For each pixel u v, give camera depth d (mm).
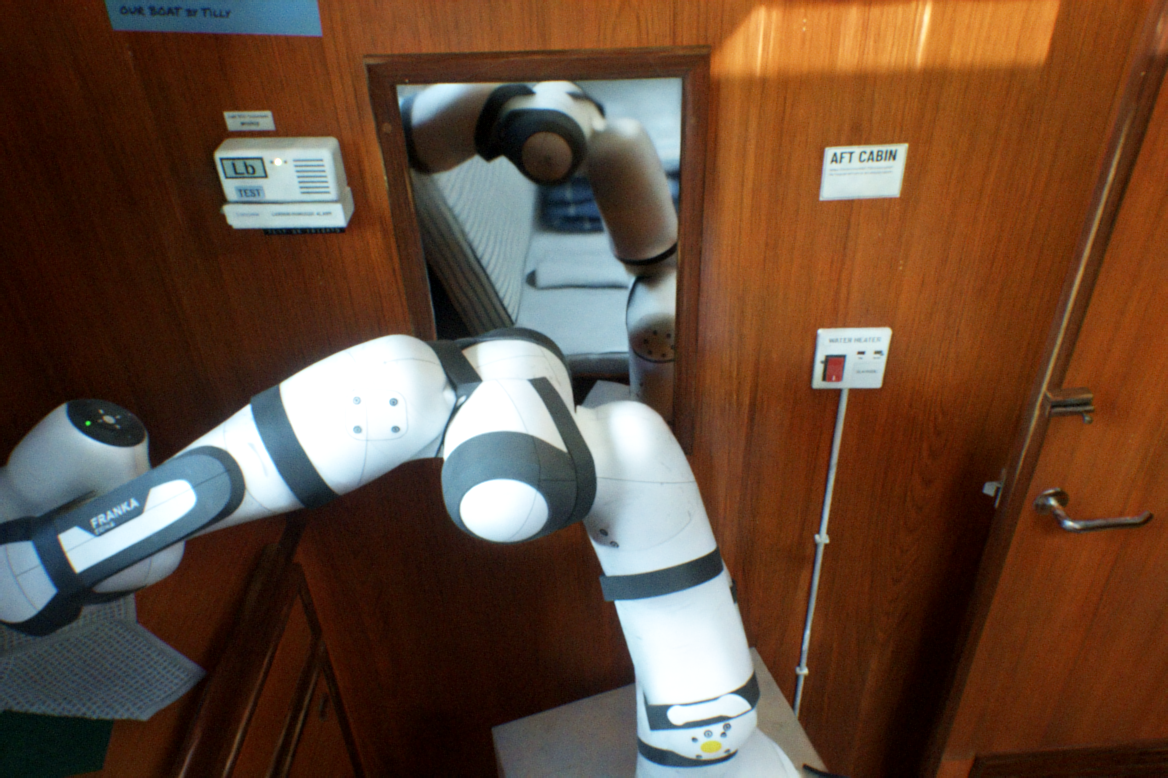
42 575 769
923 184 1041
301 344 1192
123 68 992
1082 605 1293
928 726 1627
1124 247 960
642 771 1092
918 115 996
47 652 1176
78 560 768
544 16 947
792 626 1486
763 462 1287
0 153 1053
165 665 1157
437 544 1401
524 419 745
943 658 1519
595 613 1483
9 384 1244
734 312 1145
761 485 1312
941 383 1199
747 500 1329
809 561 1398
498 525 729
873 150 1019
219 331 1184
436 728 1674
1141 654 1369
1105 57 956
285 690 1304
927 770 1506
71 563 769
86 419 857
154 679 1141
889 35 949
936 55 959
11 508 875
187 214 1090
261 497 768
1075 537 1211
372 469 778
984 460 1272
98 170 1061
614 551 839
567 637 1519
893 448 1265
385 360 748
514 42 963
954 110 992
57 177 1067
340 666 1577
